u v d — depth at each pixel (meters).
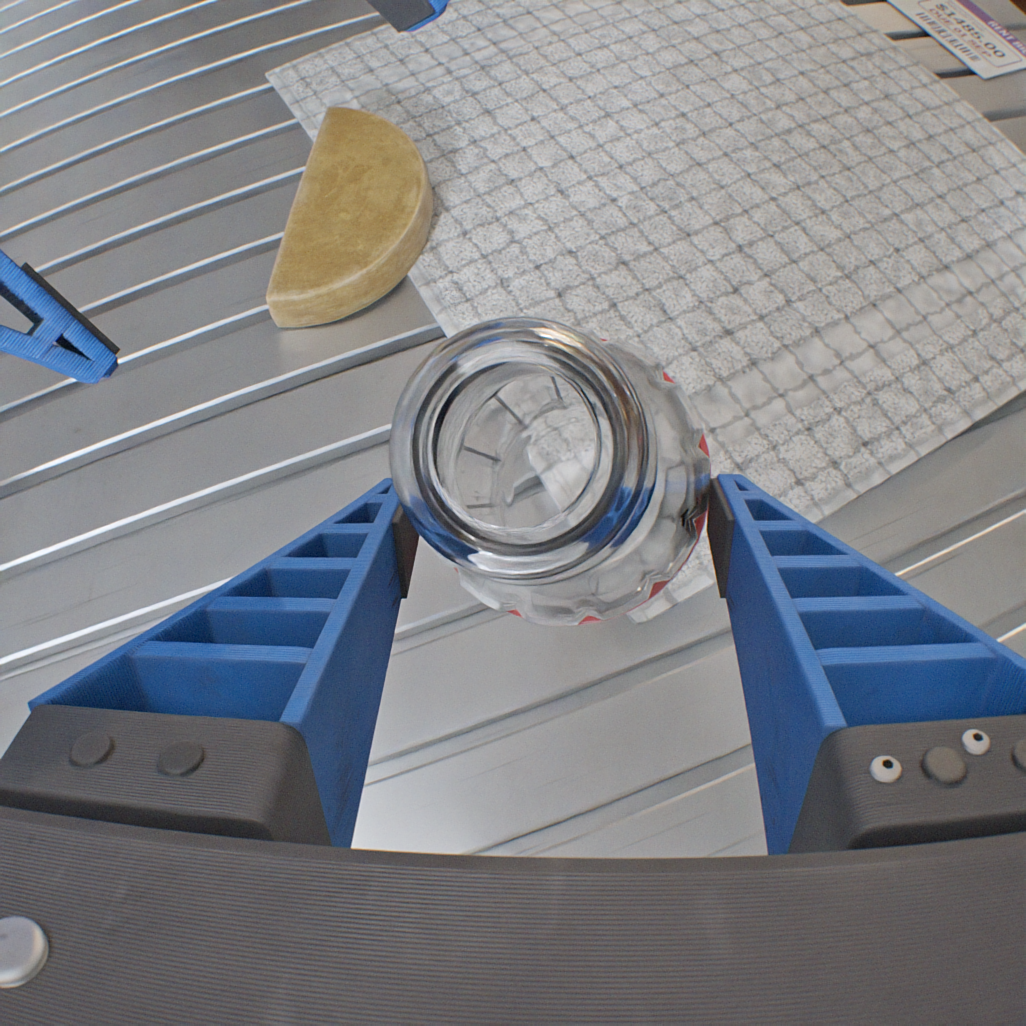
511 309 0.418
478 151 0.469
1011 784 0.062
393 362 0.417
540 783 0.325
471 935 0.052
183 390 0.424
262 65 0.537
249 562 0.380
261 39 0.552
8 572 0.399
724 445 0.374
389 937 0.052
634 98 0.478
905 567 0.355
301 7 0.574
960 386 0.373
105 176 0.507
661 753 0.325
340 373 0.418
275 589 0.115
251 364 0.426
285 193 0.477
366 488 0.389
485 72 0.501
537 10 0.528
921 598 0.091
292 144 0.496
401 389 0.410
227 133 0.509
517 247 0.435
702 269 0.417
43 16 0.627
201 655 0.094
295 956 0.051
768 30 0.502
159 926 0.054
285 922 0.054
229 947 0.052
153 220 0.482
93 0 0.618
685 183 0.444
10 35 0.615
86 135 0.530
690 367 0.393
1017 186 0.426
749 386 0.385
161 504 0.398
